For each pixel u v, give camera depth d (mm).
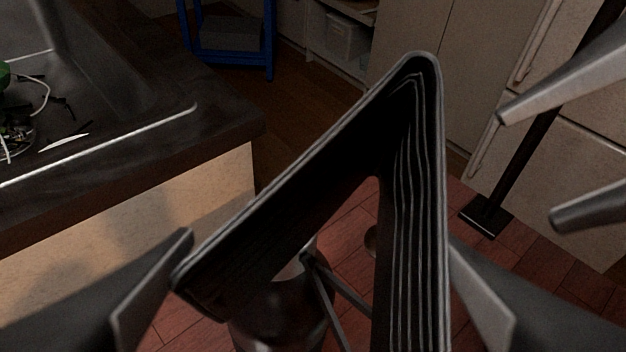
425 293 104
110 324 73
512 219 582
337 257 525
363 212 582
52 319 70
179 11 1898
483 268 91
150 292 88
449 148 1878
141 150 529
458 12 1476
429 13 1570
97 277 565
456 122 1705
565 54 1057
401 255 130
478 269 91
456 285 99
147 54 704
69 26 914
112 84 821
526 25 1314
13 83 938
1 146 782
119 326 74
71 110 879
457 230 569
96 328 69
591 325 68
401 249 131
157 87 630
